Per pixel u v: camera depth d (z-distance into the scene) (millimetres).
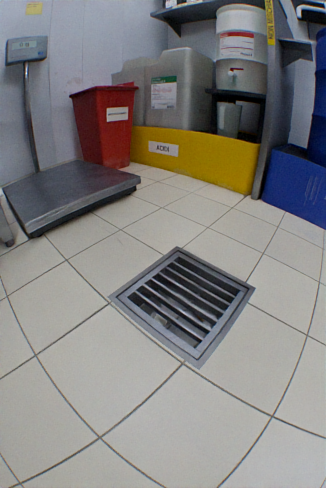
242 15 407
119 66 1003
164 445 169
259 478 99
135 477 123
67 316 343
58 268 446
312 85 700
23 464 99
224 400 223
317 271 430
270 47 380
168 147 938
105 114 801
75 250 501
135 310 365
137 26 860
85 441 164
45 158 998
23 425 158
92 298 382
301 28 470
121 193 718
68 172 817
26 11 344
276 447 137
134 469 134
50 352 278
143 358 287
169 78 742
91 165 884
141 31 909
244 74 612
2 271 424
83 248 508
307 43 315
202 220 622
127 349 299
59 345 292
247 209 692
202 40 954
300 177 589
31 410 185
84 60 817
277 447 137
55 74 755
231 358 281
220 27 520
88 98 755
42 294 380
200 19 808
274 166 644
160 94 823
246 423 185
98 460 140
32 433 152
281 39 372
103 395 231
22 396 200
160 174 970
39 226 509
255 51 520
